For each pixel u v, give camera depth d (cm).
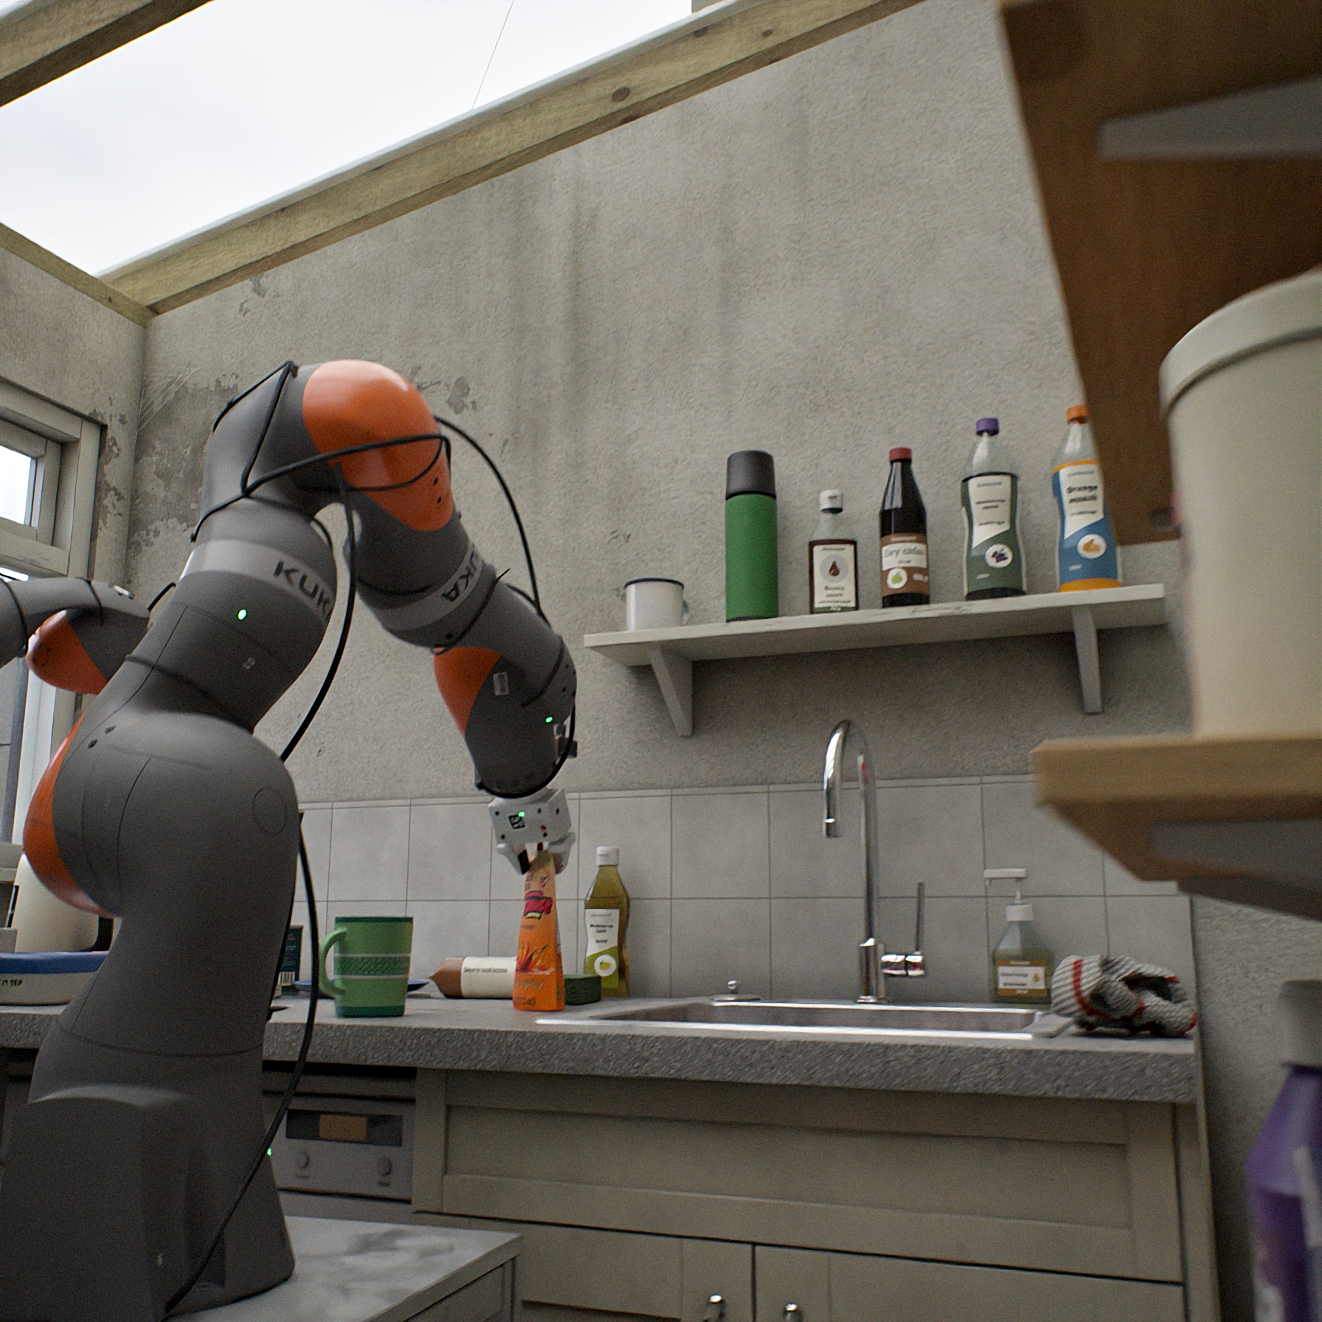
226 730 106.6
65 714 229.7
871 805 173.9
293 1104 143.8
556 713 152.3
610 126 223.8
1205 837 42.8
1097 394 73.4
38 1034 150.6
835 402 195.6
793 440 197.0
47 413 230.9
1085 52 44.8
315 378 124.3
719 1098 123.5
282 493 124.4
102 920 197.8
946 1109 115.7
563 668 152.0
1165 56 45.0
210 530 117.6
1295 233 56.4
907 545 176.2
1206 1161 132.3
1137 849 58.1
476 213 227.7
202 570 114.3
